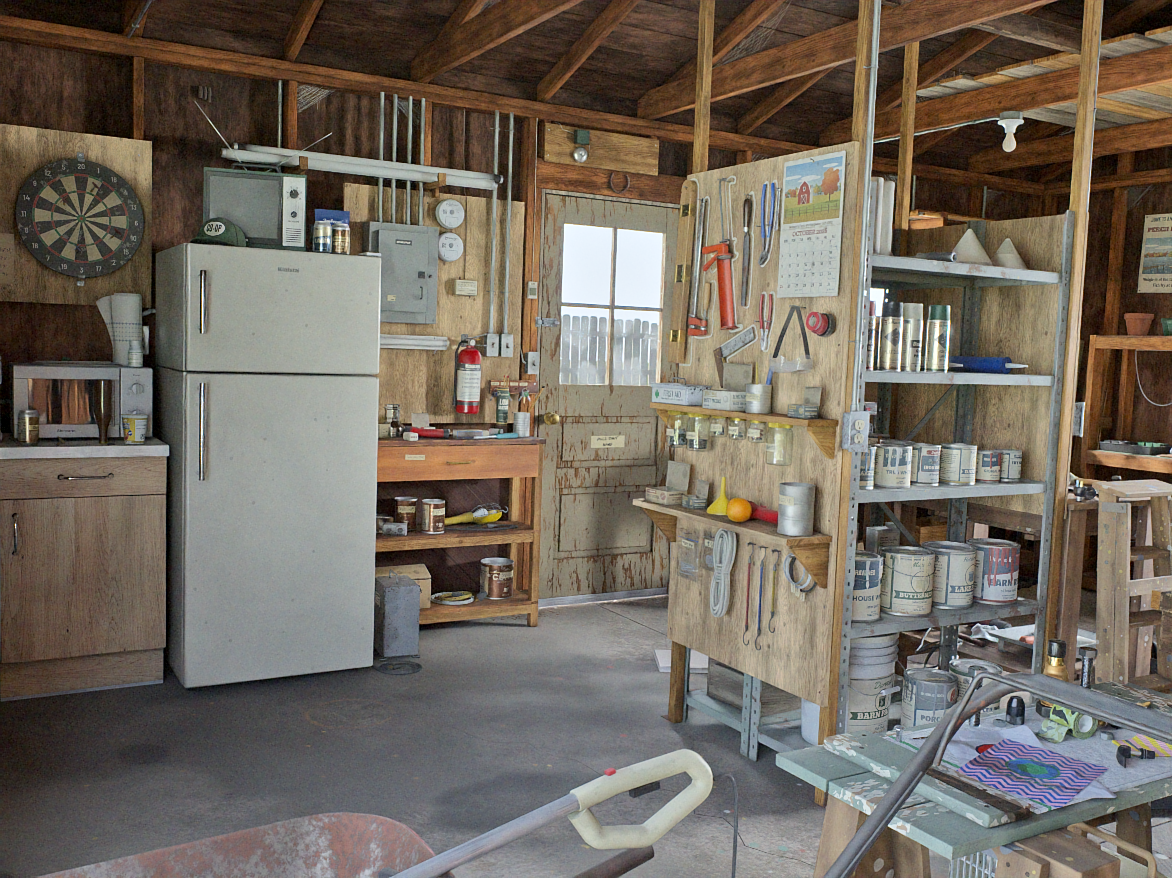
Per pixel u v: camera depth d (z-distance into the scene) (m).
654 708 3.970
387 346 4.846
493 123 5.156
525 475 4.942
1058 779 1.628
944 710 3.442
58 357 4.322
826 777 1.621
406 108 4.938
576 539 5.501
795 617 3.222
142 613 3.937
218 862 1.546
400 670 4.314
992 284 3.747
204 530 3.854
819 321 3.024
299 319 3.953
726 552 3.427
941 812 1.512
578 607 5.461
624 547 5.657
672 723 3.818
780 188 3.250
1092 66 3.450
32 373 3.840
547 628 5.036
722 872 2.741
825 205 3.078
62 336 4.323
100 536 3.843
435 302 4.881
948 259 3.255
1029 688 1.160
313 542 4.054
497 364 5.162
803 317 3.178
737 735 3.723
